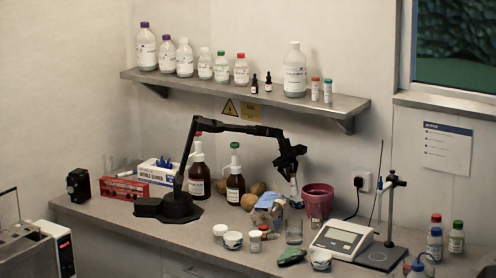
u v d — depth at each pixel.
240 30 3.691
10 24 3.465
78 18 3.789
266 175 3.852
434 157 3.315
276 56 3.621
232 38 3.730
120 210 3.661
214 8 3.738
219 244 3.337
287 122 3.693
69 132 3.877
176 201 3.540
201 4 3.774
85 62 3.880
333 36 3.426
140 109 4.199
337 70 3.464
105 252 3.700
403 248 3.218
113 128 4.124
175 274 3.473
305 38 3.507
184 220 3.531
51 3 3.635
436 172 3.334
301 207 3.621
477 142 3.190
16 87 3.559
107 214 3.624
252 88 3.503
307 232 3.419
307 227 3.462
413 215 3.457
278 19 3.557
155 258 3.516
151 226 3.504
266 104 3.452
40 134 3.726
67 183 3.729
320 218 3.515
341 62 3.441
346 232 3.259
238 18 3.678
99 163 4.085
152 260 3.531
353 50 3.391
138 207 3.590
